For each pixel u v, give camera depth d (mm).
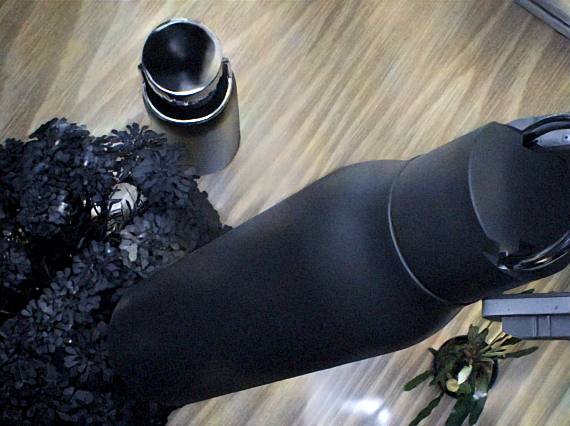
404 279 273
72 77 777
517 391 754
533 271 257
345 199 287
